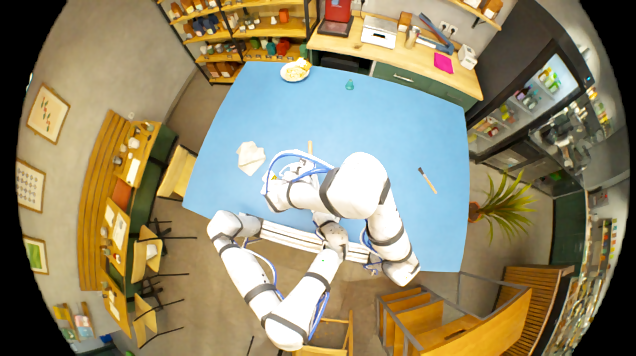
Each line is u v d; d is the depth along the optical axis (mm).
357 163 308
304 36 1240
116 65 886
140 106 1470
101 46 558
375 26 1031
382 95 1110
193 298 1402
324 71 1168
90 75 585
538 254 1385
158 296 1353
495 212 1121
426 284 1466
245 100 1108
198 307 1374
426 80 1117
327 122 1051
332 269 439
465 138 1031
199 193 936
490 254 1498
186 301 1381
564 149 878
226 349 1232
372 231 401
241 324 1354
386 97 1106
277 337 245
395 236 368
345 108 1079
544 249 1387
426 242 857
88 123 755
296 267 1549
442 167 973
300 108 1080
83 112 649
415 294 1389
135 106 1390
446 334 600
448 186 941
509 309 519
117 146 1215
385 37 1045
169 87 1857
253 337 1296
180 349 1133
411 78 1146
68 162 543
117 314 616
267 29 1279
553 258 1193
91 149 864
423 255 838
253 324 1362
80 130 660
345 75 1157
